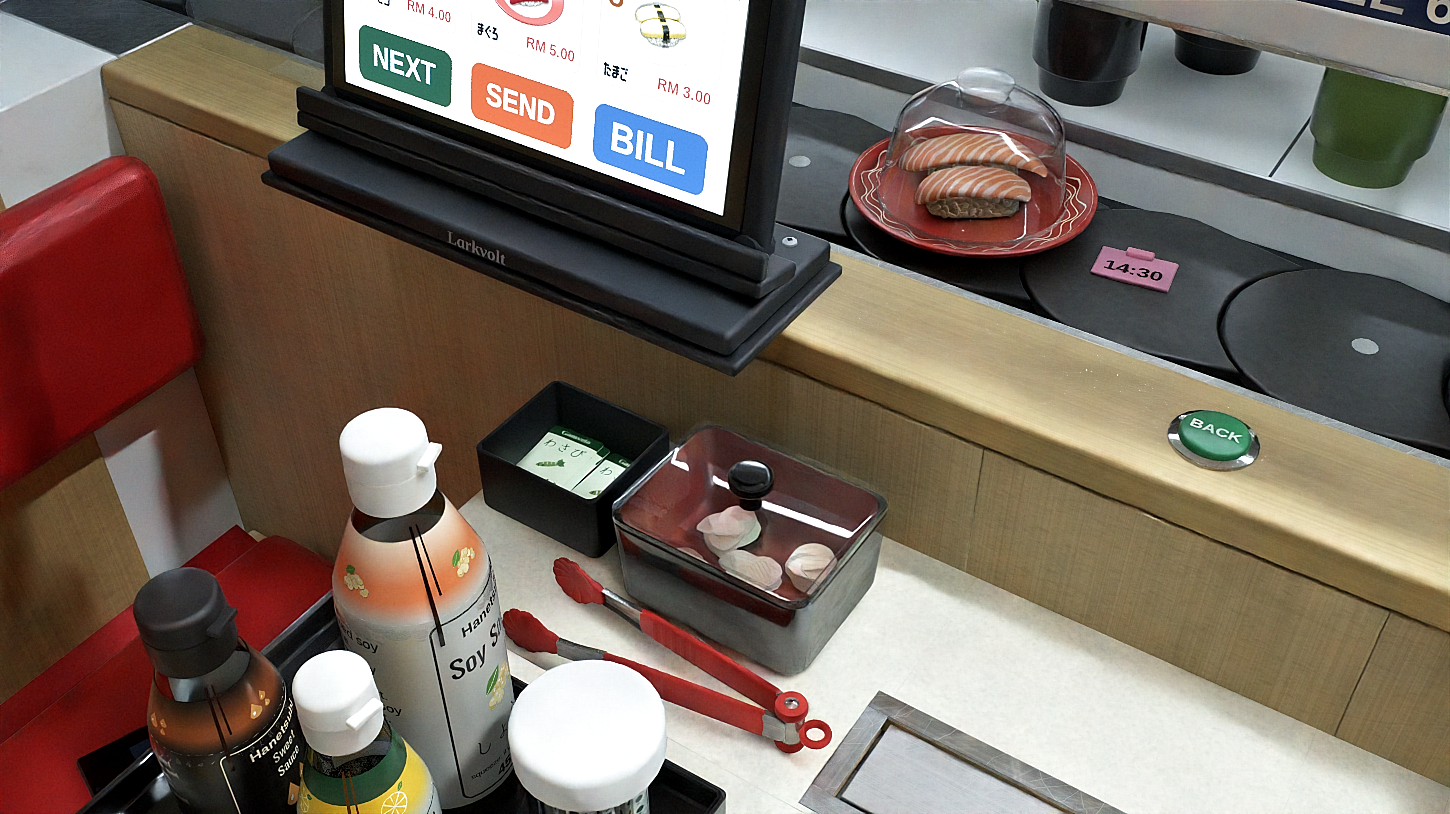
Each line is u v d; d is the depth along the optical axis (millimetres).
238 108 938
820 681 715
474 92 631
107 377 1002
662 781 662
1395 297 798
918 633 739
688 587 713
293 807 597
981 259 828
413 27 638
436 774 617
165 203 1038
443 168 649
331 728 504
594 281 599
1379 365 751
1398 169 818
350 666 512
